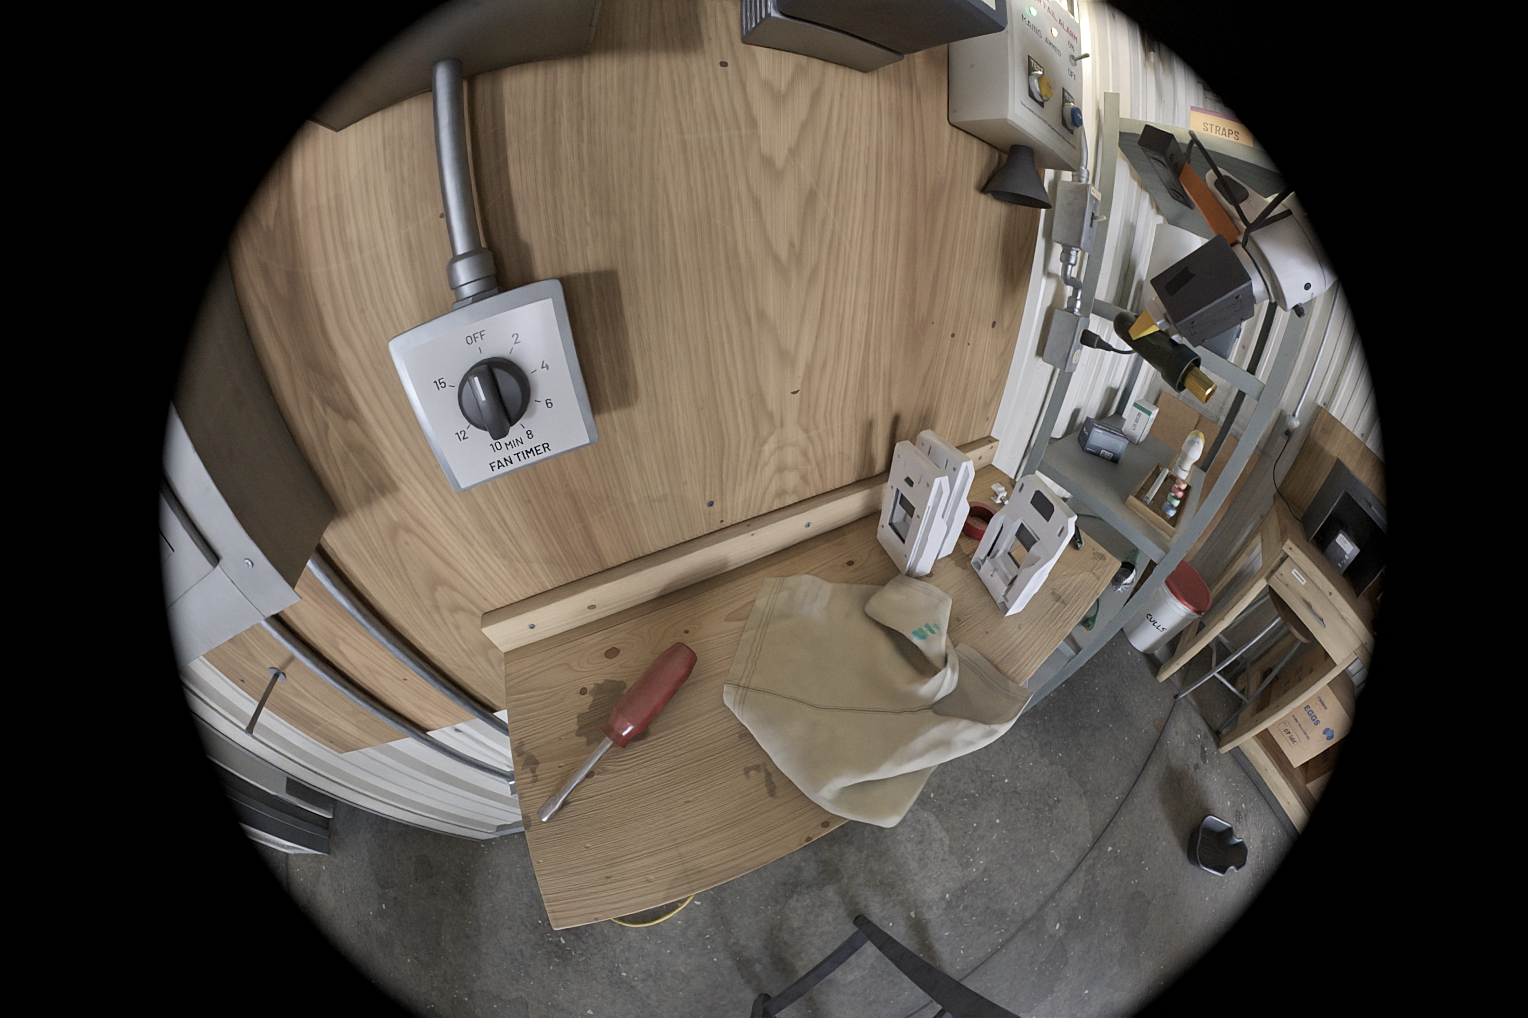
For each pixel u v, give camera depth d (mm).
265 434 90
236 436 64
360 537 186
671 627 342
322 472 145
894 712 263
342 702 232
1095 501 583
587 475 275
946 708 265
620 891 165
